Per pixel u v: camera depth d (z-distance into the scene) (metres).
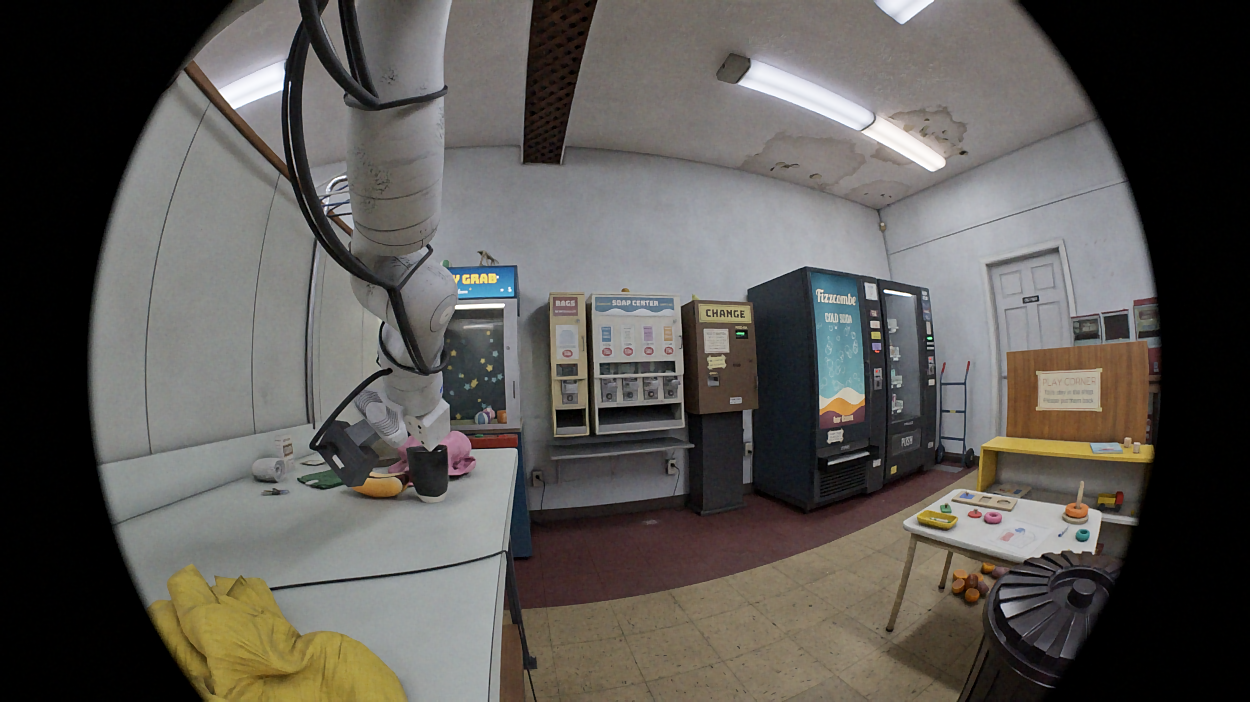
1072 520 0.516
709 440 2.758
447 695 0.175
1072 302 1.506
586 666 1.108
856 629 1.085
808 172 3.195
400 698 0.152
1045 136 1.322
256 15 0.584
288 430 0.813
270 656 0.101
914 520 1.037
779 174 3.306
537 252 2.773
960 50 1.073
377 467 0.855
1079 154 1.016
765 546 2.054
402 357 0.312
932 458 2.764
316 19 0.057
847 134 2.439
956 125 1.839
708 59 1.825
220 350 0.532
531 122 2.462
